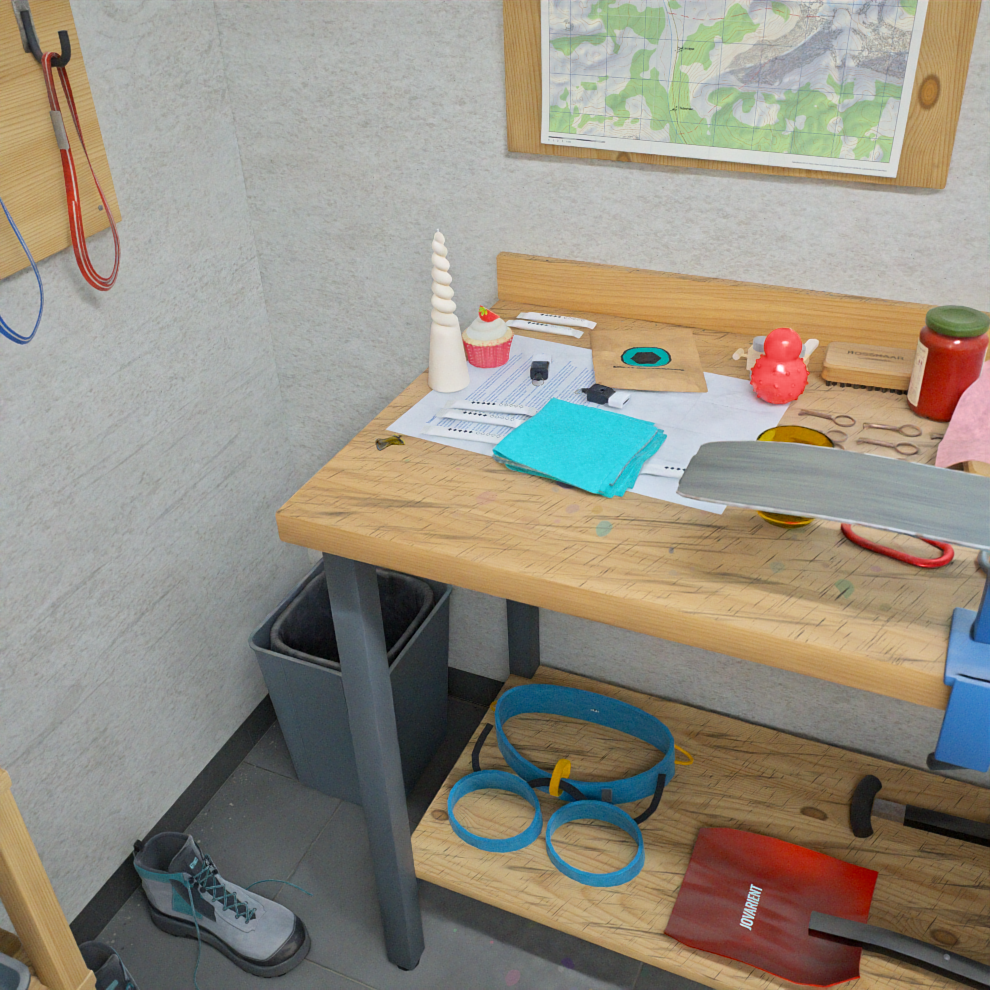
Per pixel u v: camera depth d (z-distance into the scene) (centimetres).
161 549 169.5
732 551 105.5
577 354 143.1
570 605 103.6
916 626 95.2
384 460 122.7
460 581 108.3
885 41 120.7
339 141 159.5
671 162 138.5
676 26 129.4
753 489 90.8
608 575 103.2
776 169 133.3
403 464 121.8
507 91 142.7
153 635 171.9
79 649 156.7
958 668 88.9
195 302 165.3
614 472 114.7
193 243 162.2
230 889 169.2
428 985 164.2
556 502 114.0
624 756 175.6
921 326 135.1
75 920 167.7
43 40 127.6
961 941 145.5
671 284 146.4
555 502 114.0
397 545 109.4
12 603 143.0
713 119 133.3
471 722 209.9
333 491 117.7
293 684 179.1
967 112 122.6
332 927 173.3
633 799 167.5
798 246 138.9
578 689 178.4
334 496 116.9
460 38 143.3
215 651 188.7
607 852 160.0
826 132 128.5
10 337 128.0
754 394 131.8
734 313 144.8
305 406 191.1
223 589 187.2
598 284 151.1
